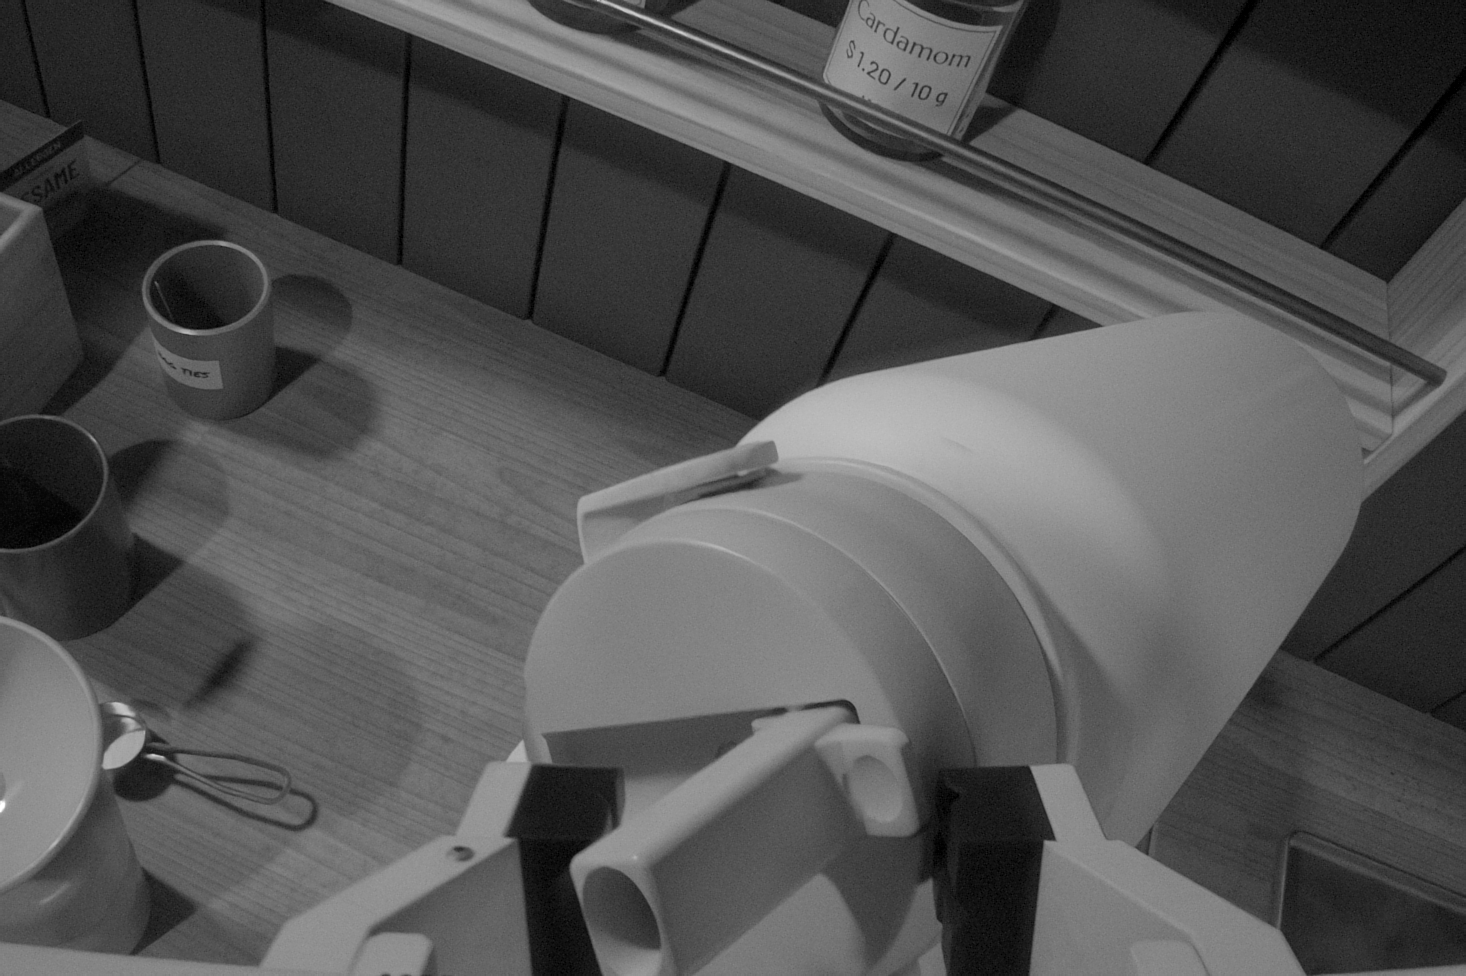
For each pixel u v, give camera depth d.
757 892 0.114
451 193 0.733
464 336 0.787
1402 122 0.496
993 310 0.661
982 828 0.116
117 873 0.458
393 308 0.787
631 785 0.164
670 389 0.802
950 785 0.124
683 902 0.105
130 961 0.084
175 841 0.573
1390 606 0.729
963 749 0.135
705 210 0.677
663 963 0.103
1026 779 0.124
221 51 0.703
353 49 0.669
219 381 0.677
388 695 0.642
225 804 0.589
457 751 0.634
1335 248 0.556
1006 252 0.498
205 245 0.675
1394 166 0.515
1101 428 0.180
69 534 0.546
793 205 0.653
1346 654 0.775
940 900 0.128
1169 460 0.187
